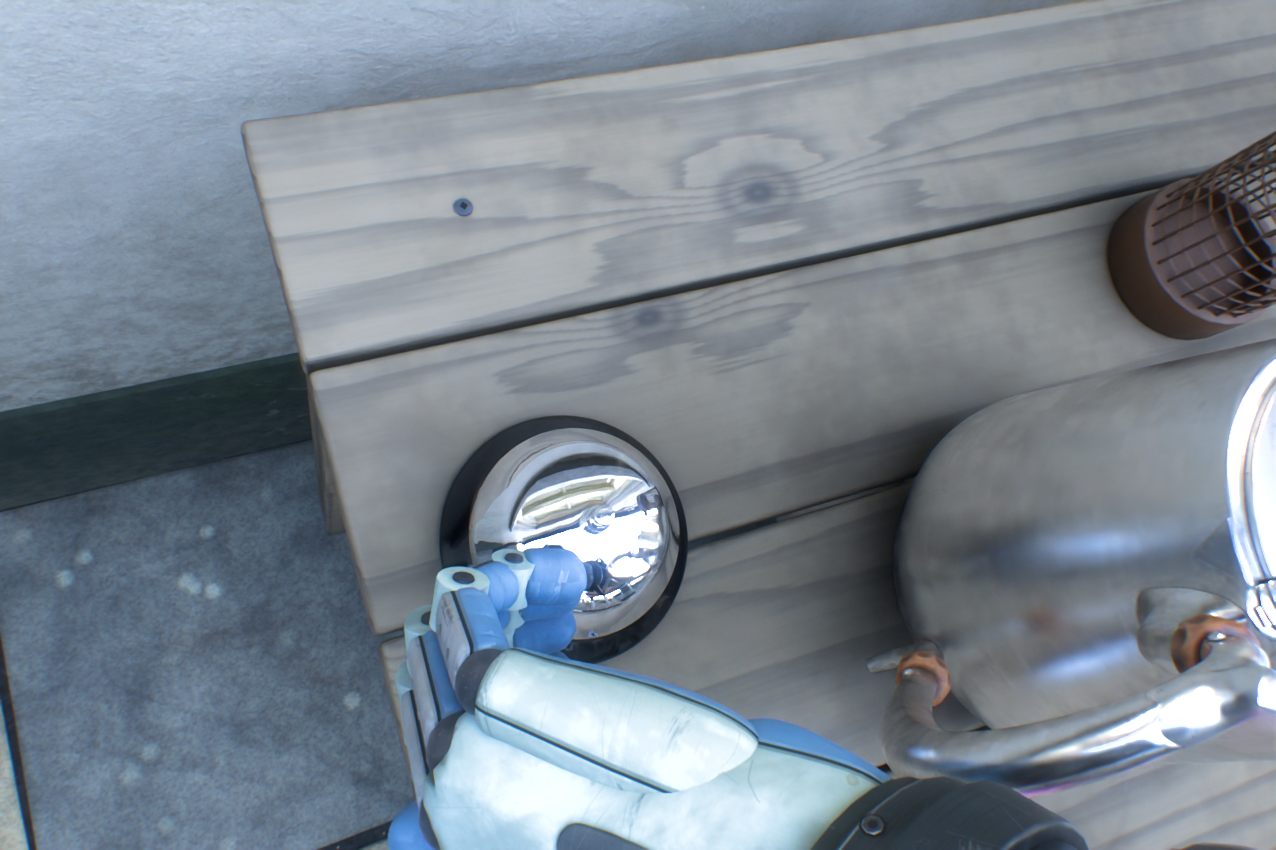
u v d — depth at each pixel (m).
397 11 0.432
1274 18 0.505
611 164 0.397
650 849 0.178
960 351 0.416
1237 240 0.450
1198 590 0.250
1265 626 0.235
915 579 0.345
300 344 0.352
